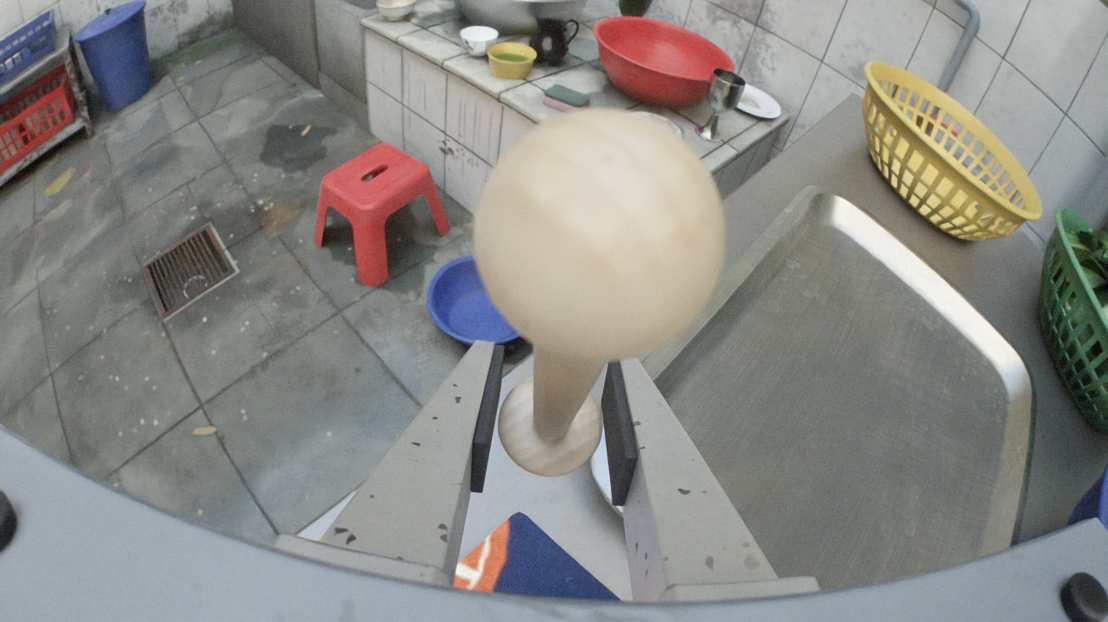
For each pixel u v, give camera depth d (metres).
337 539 0.053
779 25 1.098
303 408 1.004
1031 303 0.371
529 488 0.219
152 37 1.787
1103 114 0.538
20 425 0.782
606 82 1.139
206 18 1.975
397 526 0.057
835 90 1.090
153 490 0.816
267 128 1.570
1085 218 0.597
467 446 0.074
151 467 0.844
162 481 0.834
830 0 0.957
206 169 1.414
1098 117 0.553
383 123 1.501
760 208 0.363
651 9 1.334
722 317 0.276
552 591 0.189
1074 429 0.275
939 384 0.284
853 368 0.282
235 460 0.904
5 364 0.858
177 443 0.893
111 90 1.523
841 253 0.347
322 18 1.436
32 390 0.850
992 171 0.861
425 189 1.219
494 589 0.187
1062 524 0.216
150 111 1.610
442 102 1.232
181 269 1.164
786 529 0.216
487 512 0.210
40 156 1.394
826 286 0.322
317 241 1.264
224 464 0.893
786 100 1.211
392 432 1.007
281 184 1.402
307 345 1.097
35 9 1.111
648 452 0.077
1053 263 0.348
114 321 1.031
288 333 1.106
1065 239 0.289
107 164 1.392
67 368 0.917
